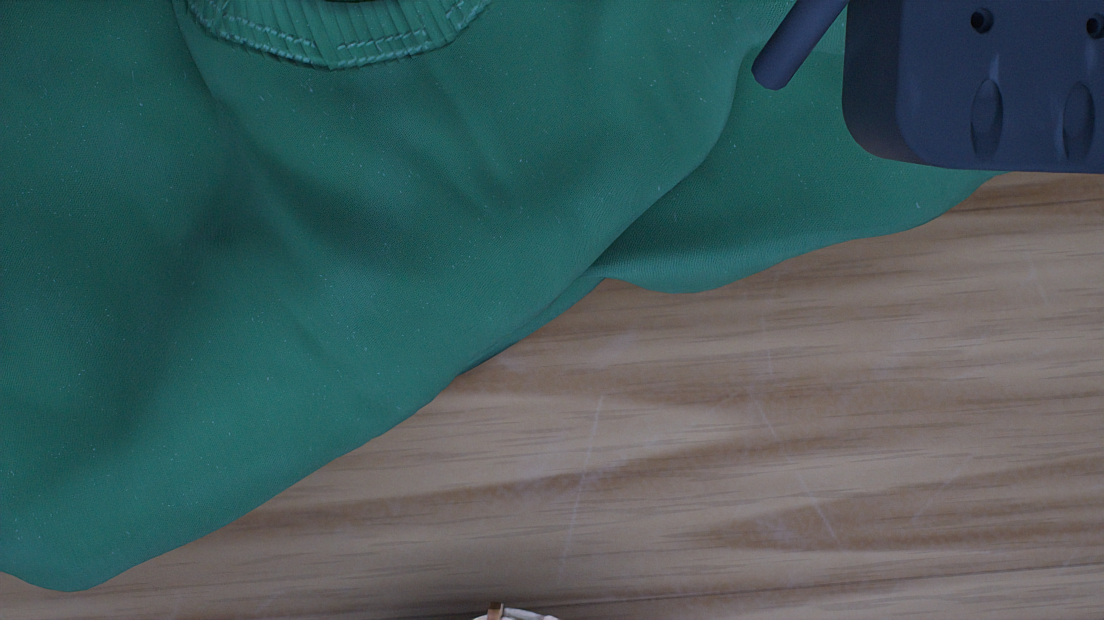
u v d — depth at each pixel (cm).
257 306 55.9
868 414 61.9
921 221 61.5
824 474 61.4
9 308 56.9
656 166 59.7
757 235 60.1
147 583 60.9
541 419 62.0
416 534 61.2
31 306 57.2
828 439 61.7
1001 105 34.9
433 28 60.1
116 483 55.5
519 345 62.6
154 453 55.4
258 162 58.1
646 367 62.4
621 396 62.2
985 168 35.0
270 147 58.6
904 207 60.9
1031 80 34.9
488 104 59.2
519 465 61.7
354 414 56.7
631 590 60.6
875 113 35.4
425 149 58.4
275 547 61.2
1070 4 34.9
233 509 57.3
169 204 59.9
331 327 55.9
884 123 35.1
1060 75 35.0
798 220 60.4
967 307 62.7
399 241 57.2
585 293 62.5
